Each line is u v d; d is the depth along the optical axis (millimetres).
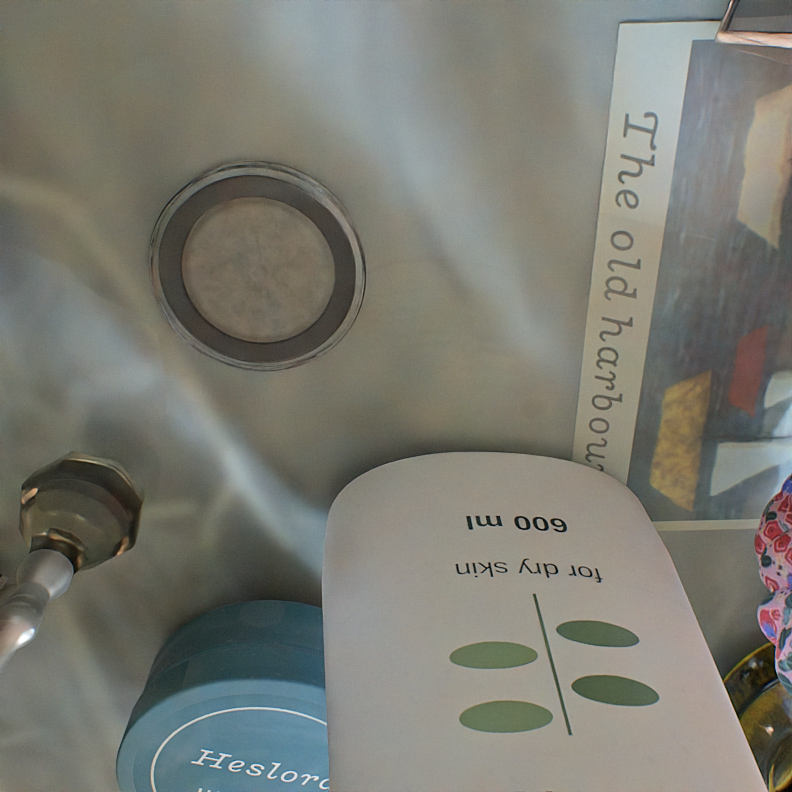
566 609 163
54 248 202
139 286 207
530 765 130
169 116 187
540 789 126
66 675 274
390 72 183
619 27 179
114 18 178
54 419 226
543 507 194
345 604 178
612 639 156
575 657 151
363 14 178
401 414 226
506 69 183
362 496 209
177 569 252
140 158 192
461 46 181
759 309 211
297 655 224
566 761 131
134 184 195
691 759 135
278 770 231
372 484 211
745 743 149
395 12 177
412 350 217
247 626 234
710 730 143
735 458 233
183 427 227
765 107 187
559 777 128
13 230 200
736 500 240
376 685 152
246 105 186
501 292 209
